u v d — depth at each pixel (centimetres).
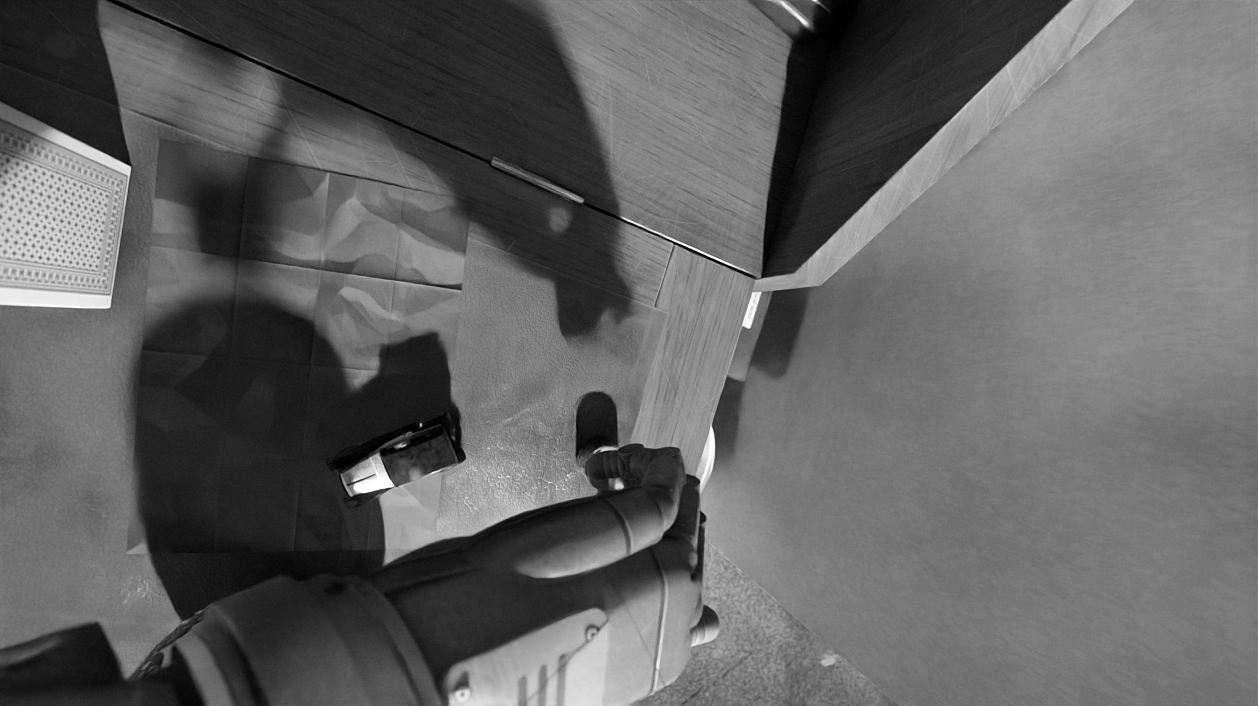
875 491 56.9
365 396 22.6
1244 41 38.0
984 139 57.3
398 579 10.2
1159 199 40.2
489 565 10.8
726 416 90.1
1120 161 43.7
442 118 22.8
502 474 25.0
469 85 23.0
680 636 13.3
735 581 119.8
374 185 22.0
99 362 19.4
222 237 20.3
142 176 19.3
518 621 10.5
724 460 86.5
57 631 8.0
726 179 27.8
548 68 24.1
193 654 7.7
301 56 20.8
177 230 19.8
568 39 24.3
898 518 53.3
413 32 22.1
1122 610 35.2
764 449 77.4
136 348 19.7
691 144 27.0
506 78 23.5
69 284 17.1
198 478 20.8
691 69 26.6
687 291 27.6
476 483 24.6
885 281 64.8
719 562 117.8
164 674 7.8
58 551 19.4
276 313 21.2
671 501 13.3
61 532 19.4
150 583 20.5
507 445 25.0
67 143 16.0
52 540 19.3
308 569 22.5
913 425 54.9
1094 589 36.9
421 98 22.4
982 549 44.8
